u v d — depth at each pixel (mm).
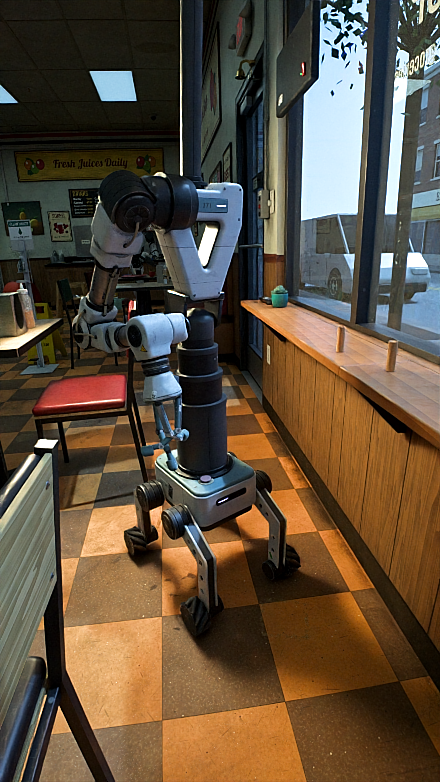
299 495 1812
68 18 3880
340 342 1108
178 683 1026
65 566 1435
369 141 1221
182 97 934
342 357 1066
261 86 2449
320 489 1764
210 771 838
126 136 7776
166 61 4943
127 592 1318
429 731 891
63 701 635
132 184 853
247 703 973
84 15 3846
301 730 910
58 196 7971
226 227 1040
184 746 886
